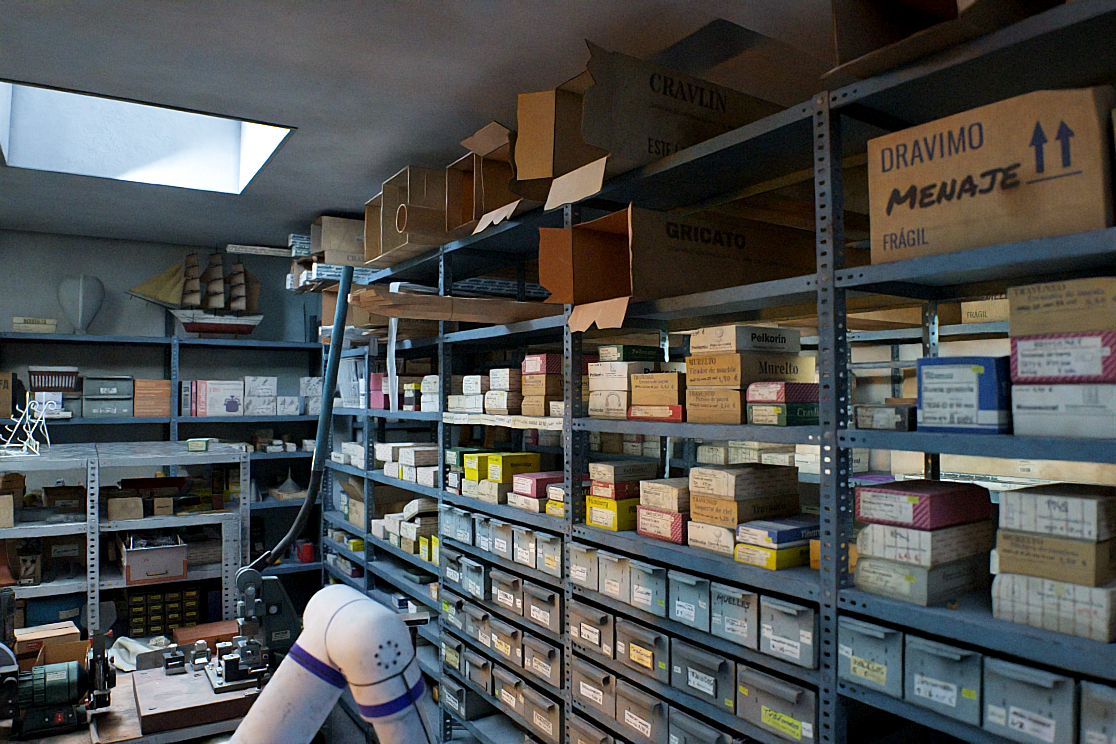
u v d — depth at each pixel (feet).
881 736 5.132
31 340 14.999
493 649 8.652
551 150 7.129
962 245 4.303
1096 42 4.116
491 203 8.637
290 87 8.188
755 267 7.187
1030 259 3.872
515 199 8.825
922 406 4.474
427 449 11.156
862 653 4.651
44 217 13.916
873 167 4.796
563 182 6.915
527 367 8.540
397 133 9.721
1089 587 3.729
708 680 5.777
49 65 7.423
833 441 4.905
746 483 5.918
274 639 8.026
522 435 10.768
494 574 8.526
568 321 6.944
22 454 9.556
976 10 4.043
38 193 12.233
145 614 9.734
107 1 6.227
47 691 6.771
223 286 15.788
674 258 6.606
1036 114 3.955
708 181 7.124
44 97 10.914
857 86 4.788
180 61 7.457
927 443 4.355
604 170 6.382
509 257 10.734
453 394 10.404
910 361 8.951
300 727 4.393
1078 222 3.779
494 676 8.760
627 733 6.655
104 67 7.529
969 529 4.673
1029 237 3.987
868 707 5.274
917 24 5.202
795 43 5.668
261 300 17.694
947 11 5.052
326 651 4.505
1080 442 3.652
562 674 7.524
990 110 4.165
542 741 8.179
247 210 13.694
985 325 8.419
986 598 4.568
